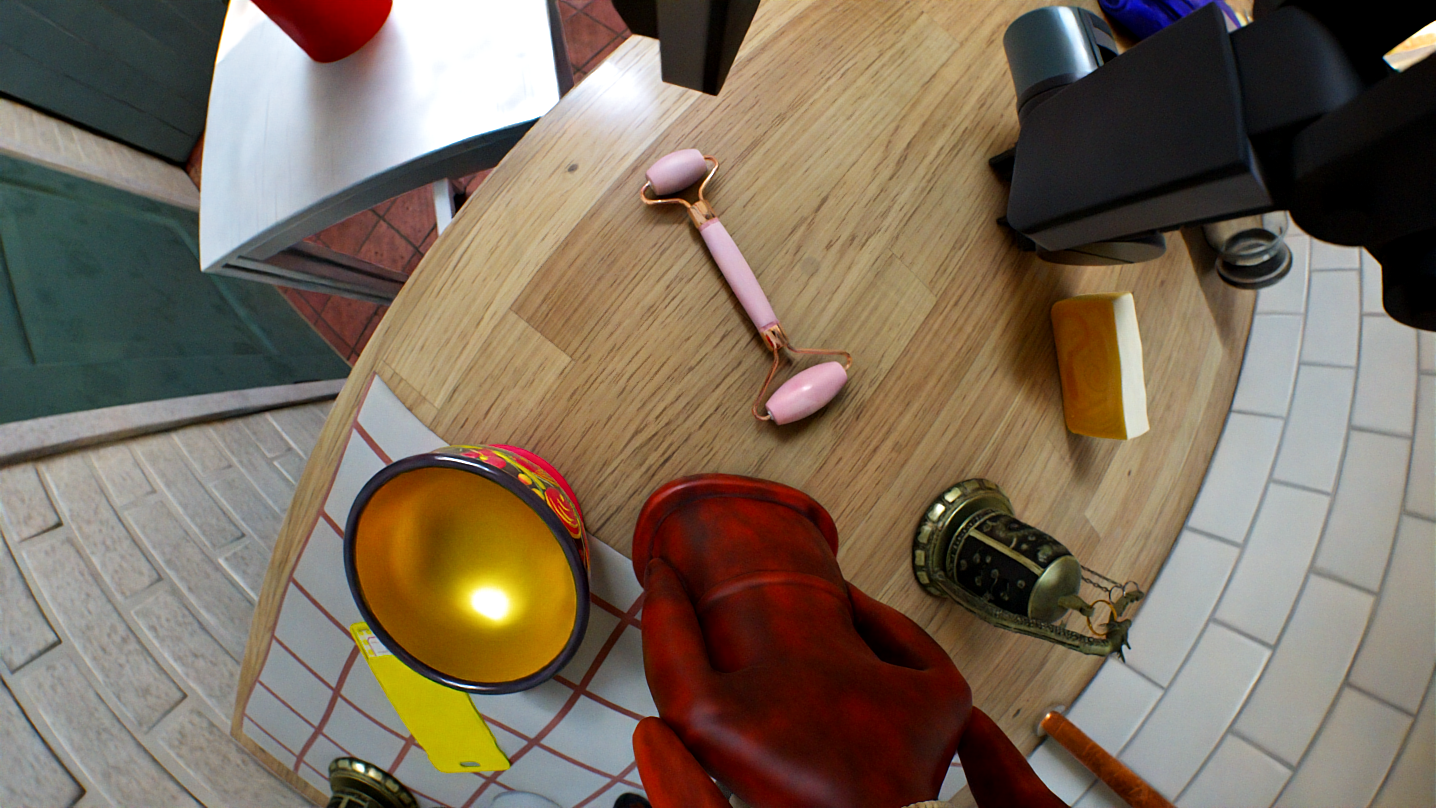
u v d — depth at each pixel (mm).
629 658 232
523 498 144
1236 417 318
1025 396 263
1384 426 139
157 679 151
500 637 179
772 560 168
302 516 191
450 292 199
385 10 232
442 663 152
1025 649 291
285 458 537
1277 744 123
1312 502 197
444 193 855
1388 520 114
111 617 139
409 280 194
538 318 209
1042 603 174
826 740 88
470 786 223
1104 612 310
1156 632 290
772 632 132
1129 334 212
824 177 226
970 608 190
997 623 170
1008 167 241
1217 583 259
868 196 232
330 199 258
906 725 94
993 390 257
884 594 258
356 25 215
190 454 354
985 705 291
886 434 246
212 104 205
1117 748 248
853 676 111
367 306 965
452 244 197
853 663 118
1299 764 96
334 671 200
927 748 88
